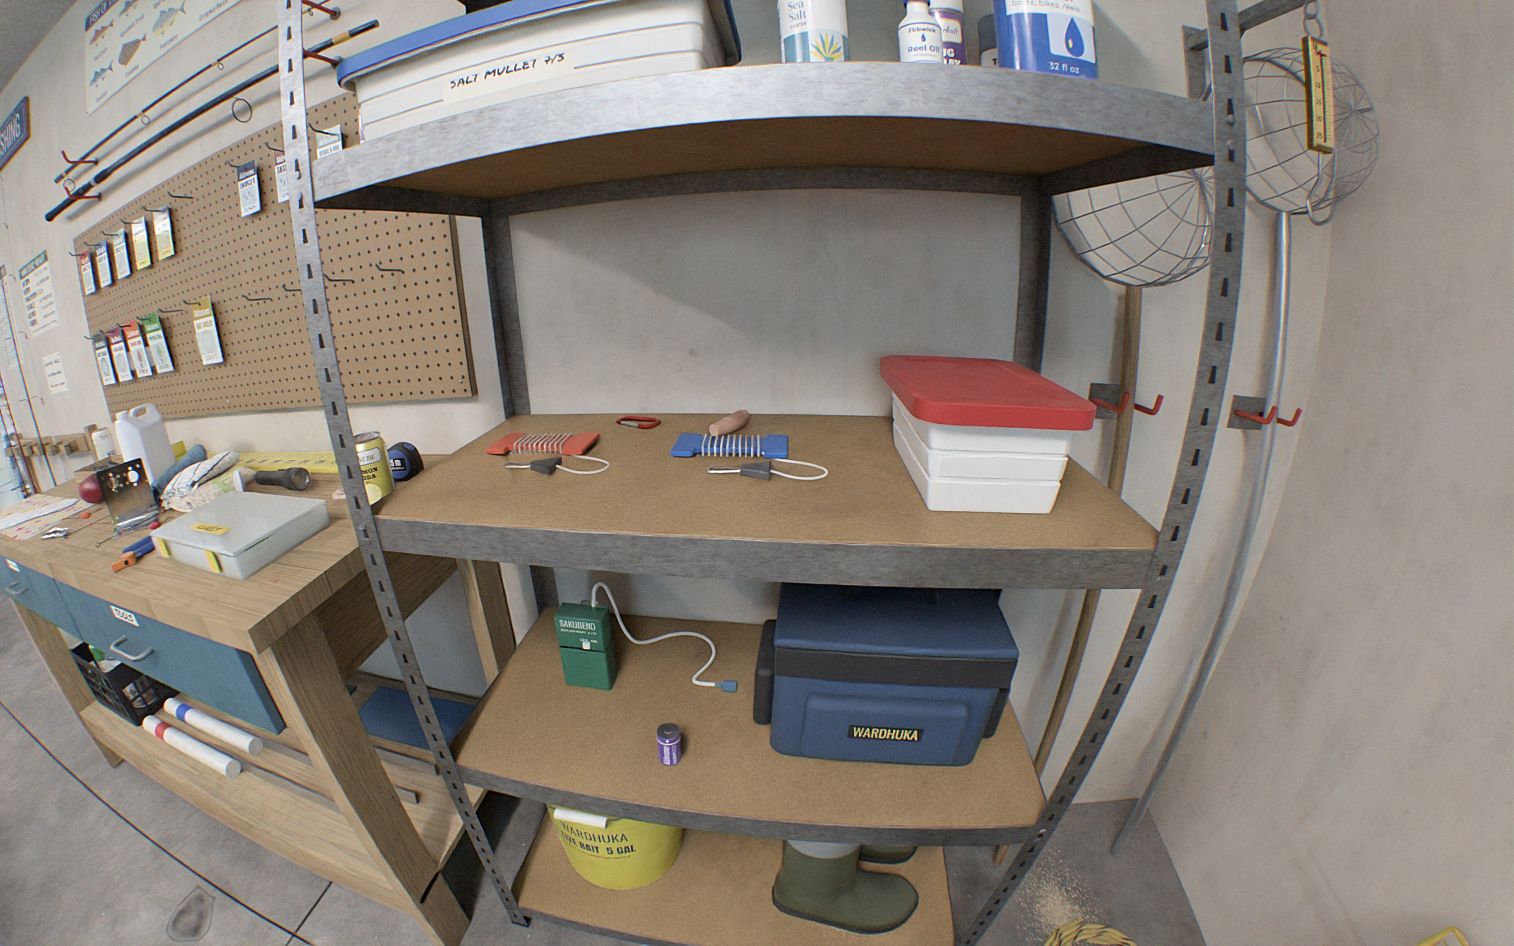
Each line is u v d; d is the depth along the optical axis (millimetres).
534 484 671
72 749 1277
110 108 964
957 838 599
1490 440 250
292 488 938
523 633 1227
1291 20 392
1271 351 589
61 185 1105
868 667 645
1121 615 872
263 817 952
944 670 618
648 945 930
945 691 640
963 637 632
